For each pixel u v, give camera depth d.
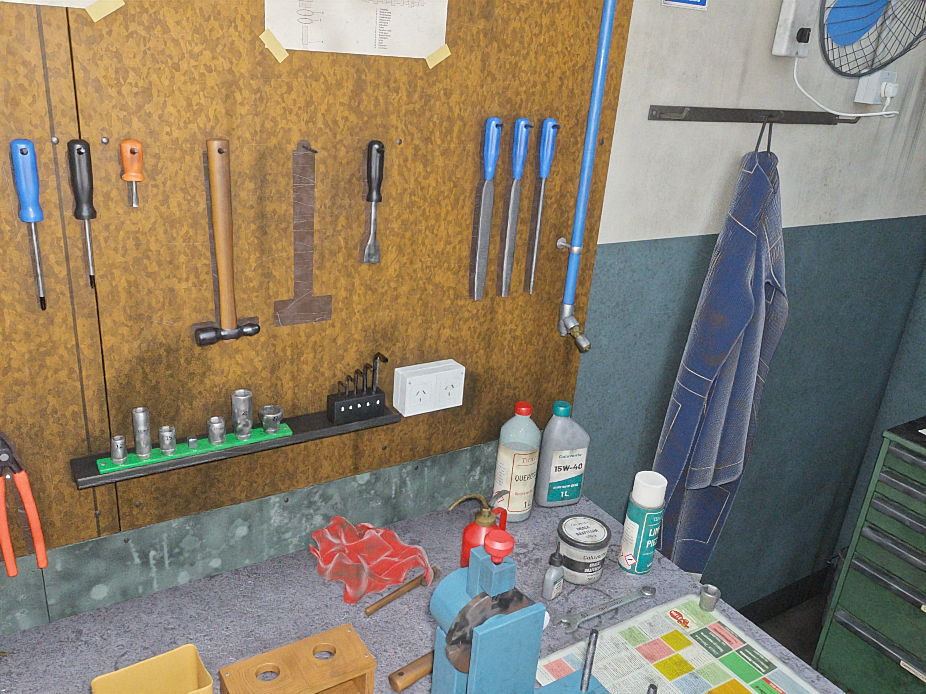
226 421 1.267
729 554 2.414
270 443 1.227
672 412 1.881
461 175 1.341
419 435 1.503
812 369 2.282
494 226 1.419
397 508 1.565
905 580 2.160
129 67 1.007
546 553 1.519
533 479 1.589
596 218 1.549
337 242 1.259
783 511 2.505
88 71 0.984
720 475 1.966
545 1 1.306
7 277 1.019
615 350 1.777
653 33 1.502
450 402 1.451
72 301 1.073
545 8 1.311
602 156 1.499
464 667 0.875
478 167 1.354
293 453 1.360
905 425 2.165
